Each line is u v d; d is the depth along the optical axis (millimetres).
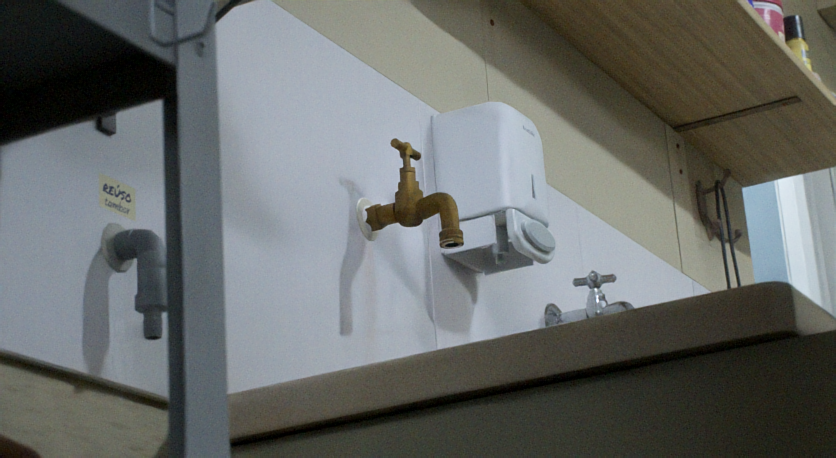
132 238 1525
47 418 1432
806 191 3833
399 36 2136
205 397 872
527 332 1455
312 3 1960
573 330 1434
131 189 1580
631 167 2768
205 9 950
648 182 2824
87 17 861
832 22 4213
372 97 2034
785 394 1360
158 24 913
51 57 964
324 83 1940
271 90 1836
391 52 2107
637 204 2756
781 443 1352
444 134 2137
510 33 2448
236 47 1793
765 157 3158
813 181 3880
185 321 872
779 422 1357
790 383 1361
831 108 2968
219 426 877
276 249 1776
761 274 4082
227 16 1791
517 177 2092
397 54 2120
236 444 1620
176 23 924
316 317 1817
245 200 1745
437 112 2180
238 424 1560
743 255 3192
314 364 1793
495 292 2216
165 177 942
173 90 949
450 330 2082
